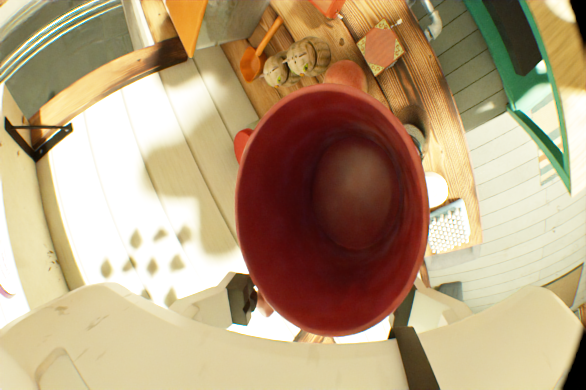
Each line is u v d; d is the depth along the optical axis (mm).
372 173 137
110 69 331
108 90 325
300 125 96
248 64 481
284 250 111
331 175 156
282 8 355
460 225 234
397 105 285
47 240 187
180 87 452
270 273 92
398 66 255
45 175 215
